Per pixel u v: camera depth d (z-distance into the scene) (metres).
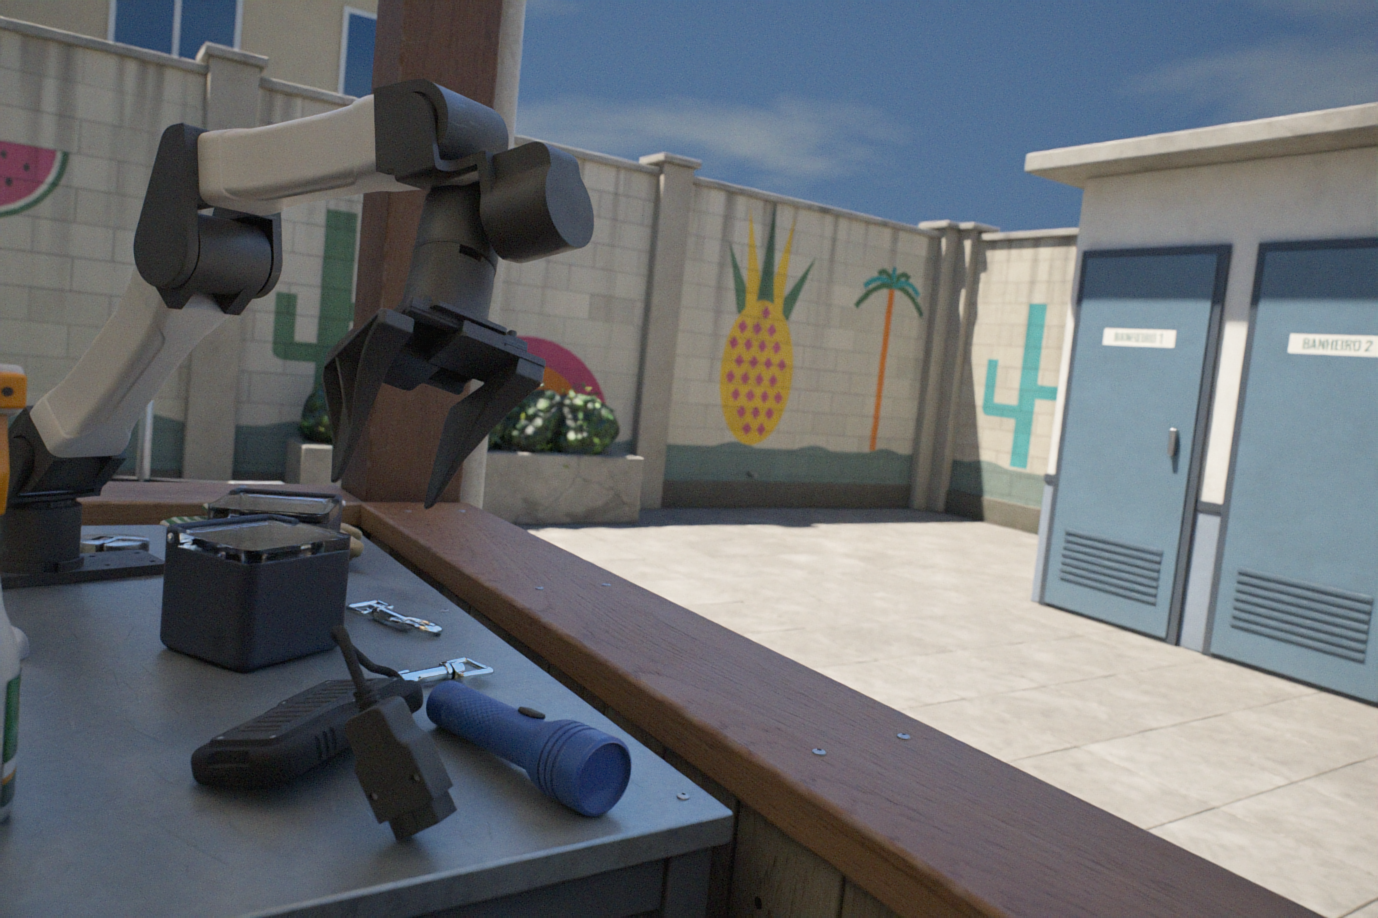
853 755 0.617
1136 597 5.324
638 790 0.582
